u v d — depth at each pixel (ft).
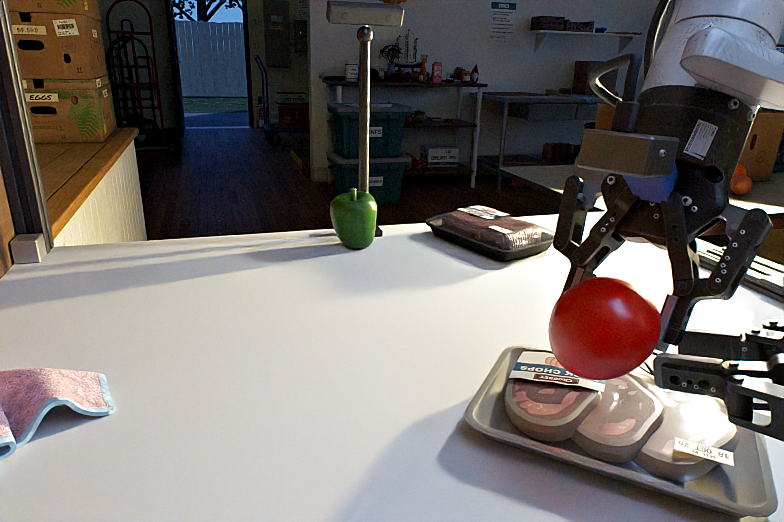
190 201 14.467
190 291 2.525
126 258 2.901
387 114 13.616
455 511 1.342
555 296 2.582
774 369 0.985
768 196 5.744
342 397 1.776
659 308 2.486
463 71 15.842
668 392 1.678
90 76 7.188
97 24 8.051
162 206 13.933
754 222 1.123
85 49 7.071
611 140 1.045
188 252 3.012
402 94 16.974
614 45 18.586
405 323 2.280
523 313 2.400
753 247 1.132
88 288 2.527
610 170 1.054
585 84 17.558
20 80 2.717
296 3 27.588
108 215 6.374
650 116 1.226
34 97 7.047
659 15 1.354
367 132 3.194
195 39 44.299
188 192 15.379
